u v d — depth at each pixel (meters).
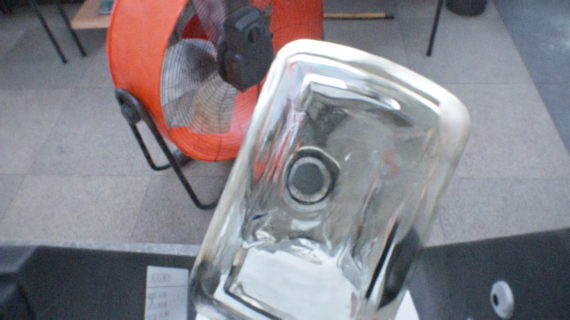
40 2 2.386
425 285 0.114
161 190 1.459
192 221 1.369
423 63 1.815
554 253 0.054
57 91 1.859
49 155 1.605
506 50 1.838
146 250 0.475
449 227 1.292
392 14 2.030
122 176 1.512
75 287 0.060
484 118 1.580
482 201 1.344
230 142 1.418
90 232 1.366
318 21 1.360
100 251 0.068
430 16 2.047
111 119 1.714
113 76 1.114
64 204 1.447
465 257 0.085
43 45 2.112
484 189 1.374
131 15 0.992
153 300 0.091
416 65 1.809
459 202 1.348
